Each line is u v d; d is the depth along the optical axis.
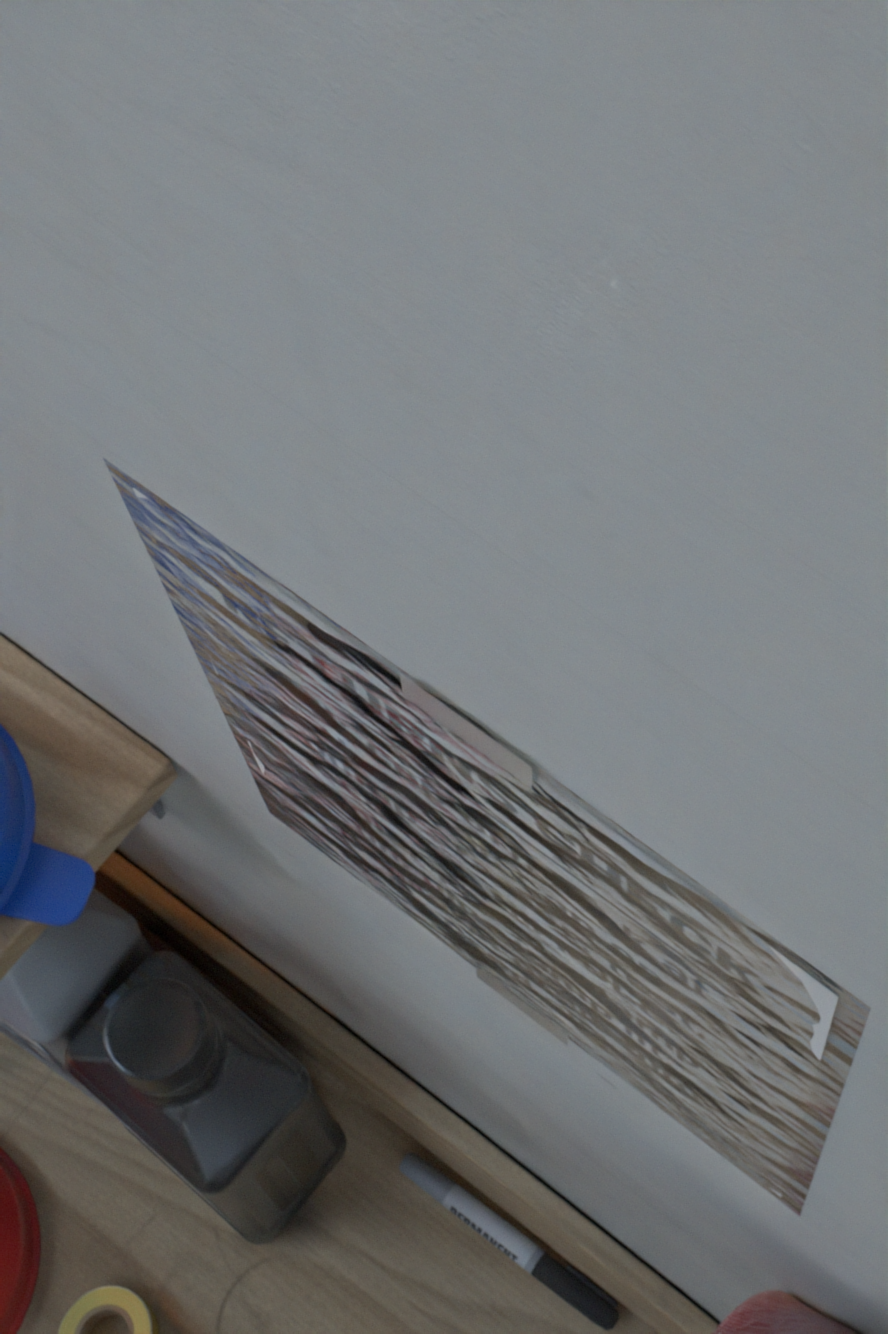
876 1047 0.563
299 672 0.645
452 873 0.726
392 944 0.917
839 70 0.252
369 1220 1.264
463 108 0.316
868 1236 0.750
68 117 0.418
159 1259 1.255
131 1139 1.282
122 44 0.376
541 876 0.649
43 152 0.442
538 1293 1.249
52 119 0.425
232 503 0.555
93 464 0.613
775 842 0.487
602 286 0.332
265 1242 1.248
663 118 0.284
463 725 0.568
